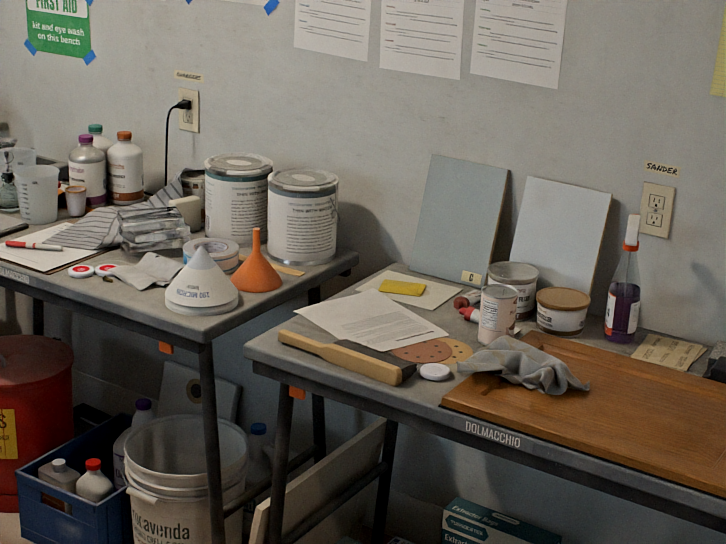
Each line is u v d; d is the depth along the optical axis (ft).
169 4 10.379
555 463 7.031
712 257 8.363
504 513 9.985
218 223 9.737
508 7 8.656
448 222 9.260
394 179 9.627
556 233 8.763
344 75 9.602
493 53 8.826
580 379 7.636
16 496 10.708
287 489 8.856
